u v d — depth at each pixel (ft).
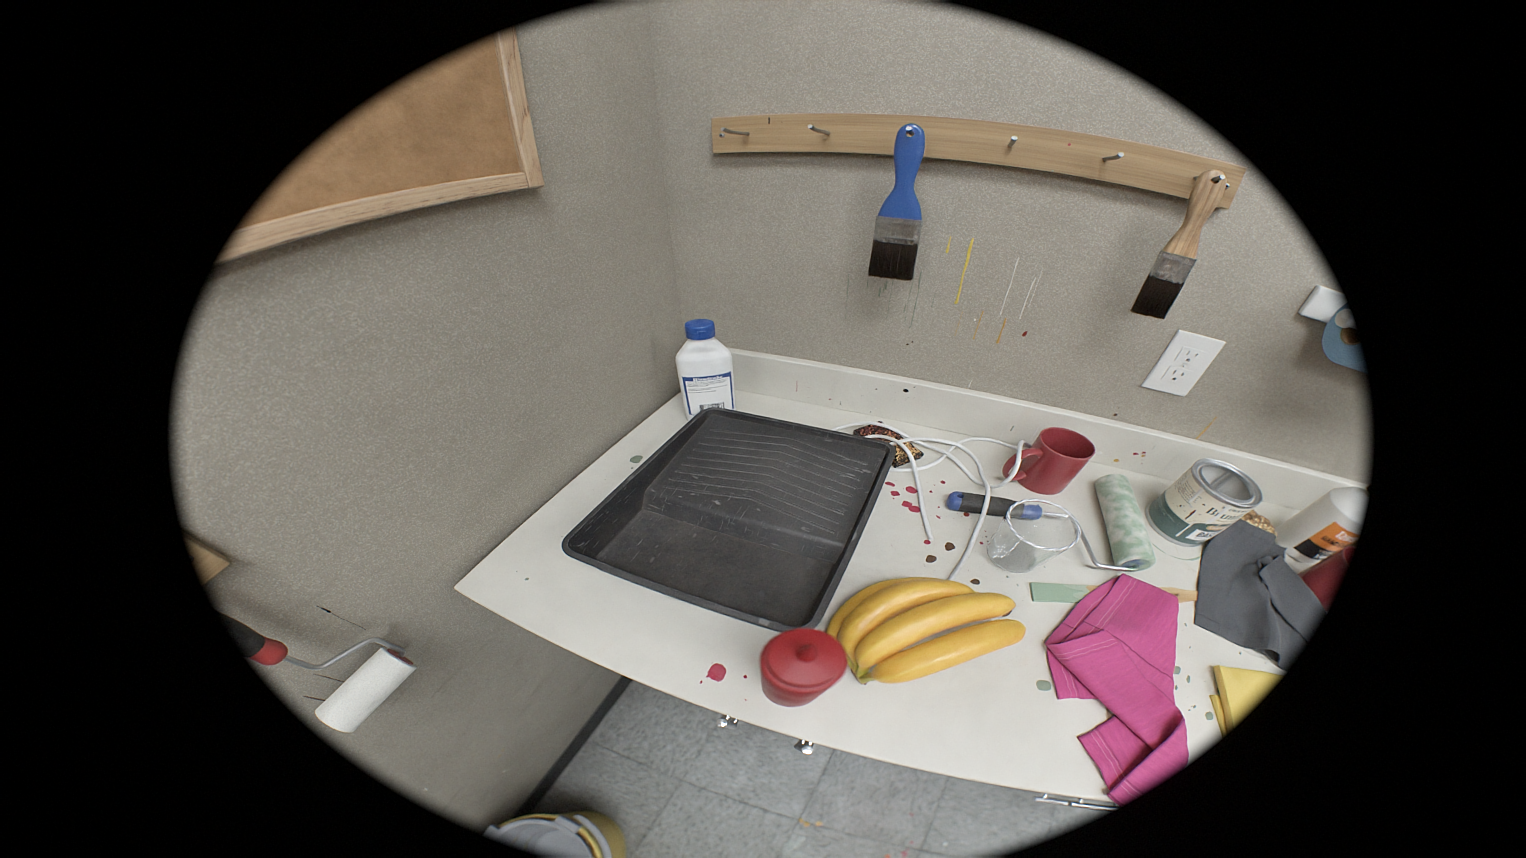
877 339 2.092
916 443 2.205
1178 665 1.107
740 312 2.256
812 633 0.837
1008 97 1.065
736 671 1.229
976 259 1.606
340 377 0.928
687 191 1.790
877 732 1.045
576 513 1.794
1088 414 1.926
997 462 2.075
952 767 0.931
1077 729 0.981
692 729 3.093
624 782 2.635
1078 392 1.873
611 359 2.011
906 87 1.155
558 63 0.990
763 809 2.486
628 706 3.248
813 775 2.741
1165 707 0.950
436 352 1.185
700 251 2.037
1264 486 1.685
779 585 1.505
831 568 1.560
